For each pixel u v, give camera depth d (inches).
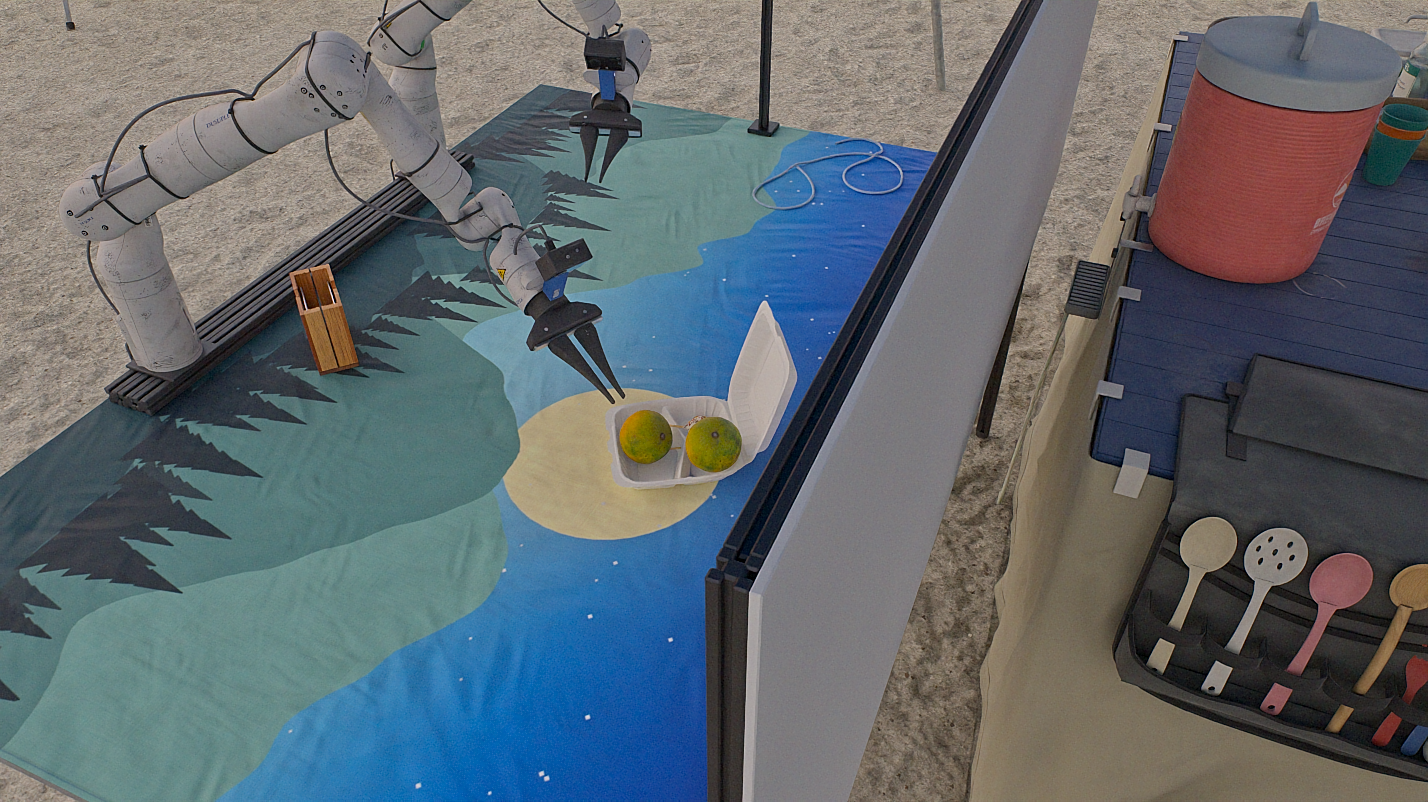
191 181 55.16
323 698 47.00
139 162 54.69
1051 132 61.59
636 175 87.02
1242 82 58.69
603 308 71.49
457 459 59.51
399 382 65.17
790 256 76.68
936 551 93.08
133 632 49.99
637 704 46.64
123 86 178.06
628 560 53.38
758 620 16.51
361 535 54.90
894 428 26.41
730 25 199.47
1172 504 50.36
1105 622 58.16
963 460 102.48
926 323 27.21
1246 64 58.27
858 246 77.73
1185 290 64.87
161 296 61.15
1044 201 76.45
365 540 54.61
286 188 148.39
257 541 54.61
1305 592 49.83
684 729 45.62
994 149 32.50
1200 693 53.98
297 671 48.16
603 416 62.42
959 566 91.67
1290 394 55.40
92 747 45.13
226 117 53.05
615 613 50.69
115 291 60.11
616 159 89.39
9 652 49.12
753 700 17.99
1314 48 59.80
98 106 171.51
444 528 55.25
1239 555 50.13
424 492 57.41
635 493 57.23
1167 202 66.61
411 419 62.33
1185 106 64.38
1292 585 49.97
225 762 44.52
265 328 69.90
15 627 50.28
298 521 55.73
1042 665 61.15
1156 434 54.21
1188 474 51.57
